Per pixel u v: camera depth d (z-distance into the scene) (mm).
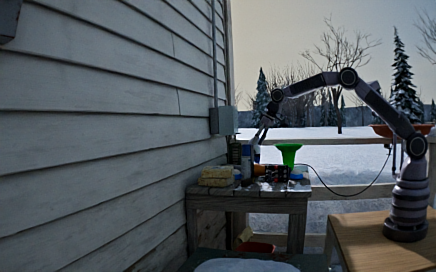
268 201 924
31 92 392
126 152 677
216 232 1395
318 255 752
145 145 768
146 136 778
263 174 1142
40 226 404
